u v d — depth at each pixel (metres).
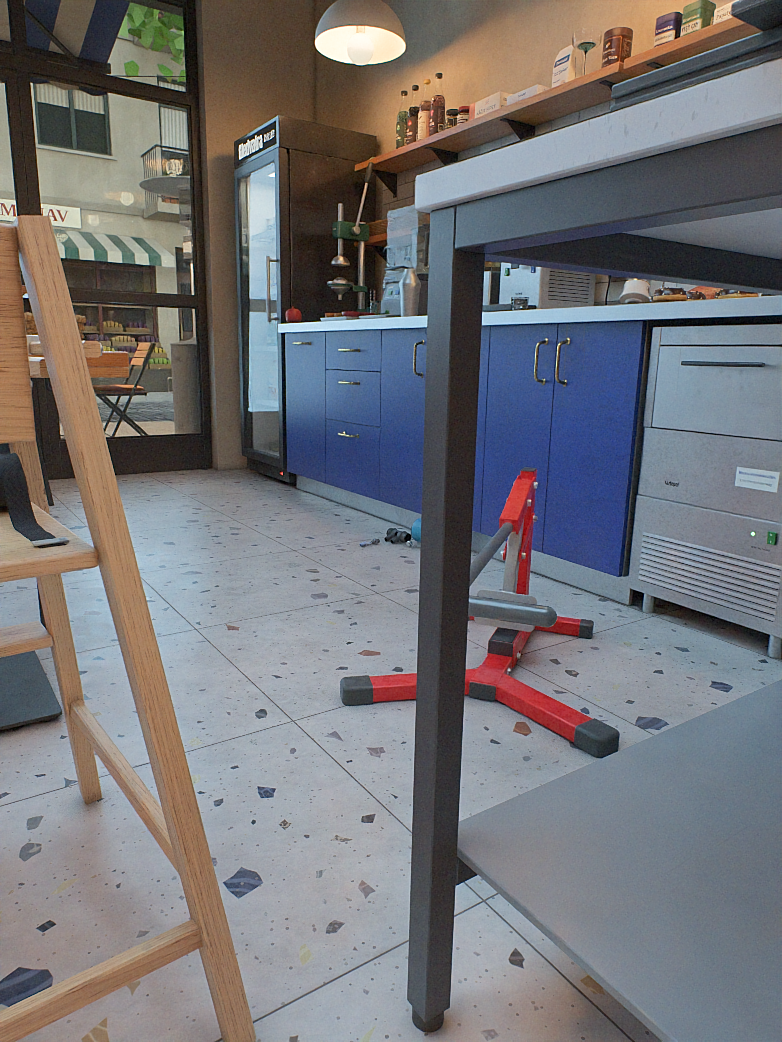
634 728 1.491
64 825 1.153
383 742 1.418
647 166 0.454
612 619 2.114
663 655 1.863
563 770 1.334
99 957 0.904
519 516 1.687
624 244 0.731
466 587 0.702
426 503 0.689
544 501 2.400
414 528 2.833
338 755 1.369
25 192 3.841
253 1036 0.787
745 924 0.676
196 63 4.183
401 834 1.147
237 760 1.346
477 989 0.868
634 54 2.627
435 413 0.661
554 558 2.473
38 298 0.644
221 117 4.225
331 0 4.237
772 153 0.390
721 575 1.920
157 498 3.724
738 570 1.875
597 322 2.138
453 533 0.679
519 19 3.060
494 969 0.897
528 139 0.521
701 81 0.408
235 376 4.588
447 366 0.640
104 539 0.681
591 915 0.683
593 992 0.867
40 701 1.515
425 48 3.586
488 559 1.461
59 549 0.687
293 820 1.176
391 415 3.098
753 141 0.398
